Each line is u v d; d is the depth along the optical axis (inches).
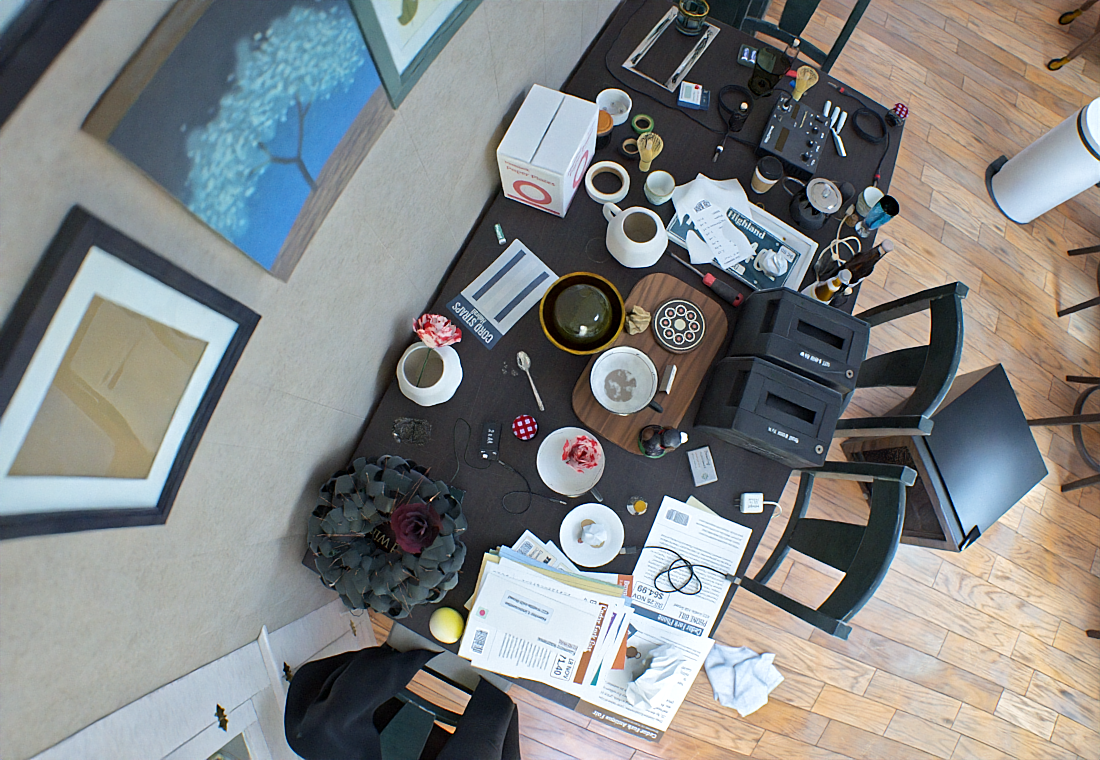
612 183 54.01
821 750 71.59
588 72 56.36
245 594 40.53
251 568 40.00
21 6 10.38
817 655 74.43
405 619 47.17
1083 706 71.56
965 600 75.22
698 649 46.68
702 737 72.51
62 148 13.13
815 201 49.40
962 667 73.24
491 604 44.66
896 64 92.32
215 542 33.08
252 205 21.52
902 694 72.81
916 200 86.90
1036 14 96.16
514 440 49.89
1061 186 72.90
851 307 51.97
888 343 82.46
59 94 12.34
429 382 50.43
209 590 34.32
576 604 44.74
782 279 51.65
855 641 74.65
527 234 53.10
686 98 54.86
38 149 12.50
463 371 50.91
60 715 22.62
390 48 26.26
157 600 28.08
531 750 72.34
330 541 42.07
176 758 29.95
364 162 31.07
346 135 25.42
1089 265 85.41
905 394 81.07
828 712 72.72
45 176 13.02
